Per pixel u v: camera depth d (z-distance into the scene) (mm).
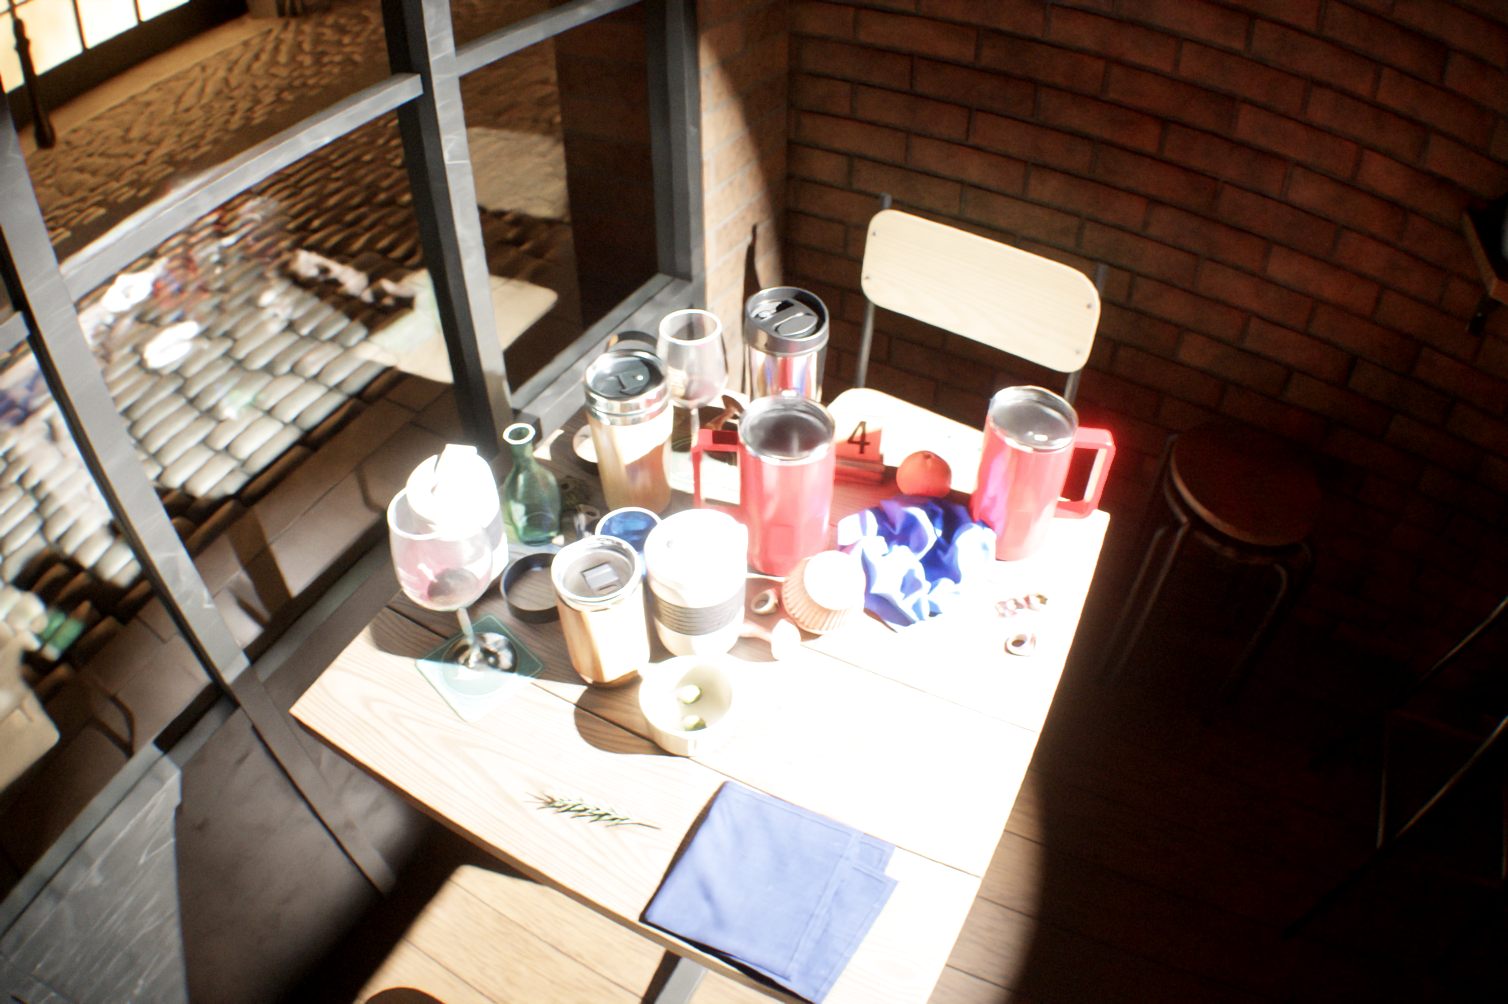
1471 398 1253
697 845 707
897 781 757
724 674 797
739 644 869
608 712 814
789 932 654
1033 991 1254
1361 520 1527
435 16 899
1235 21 1158
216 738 951
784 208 1845
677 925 659
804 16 1554
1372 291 1278
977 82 1472
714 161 1538
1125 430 1734
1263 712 1610
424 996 872
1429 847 1315
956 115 1532
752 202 1714
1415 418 1352
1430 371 1282
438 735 793
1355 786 1452
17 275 583
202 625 895
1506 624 1416
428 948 1325
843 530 943
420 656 858
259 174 802
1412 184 1129
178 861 944
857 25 1521
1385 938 1199
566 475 1038
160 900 922
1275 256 1356
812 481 849
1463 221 1084
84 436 706
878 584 903
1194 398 1607
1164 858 1406
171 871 934
